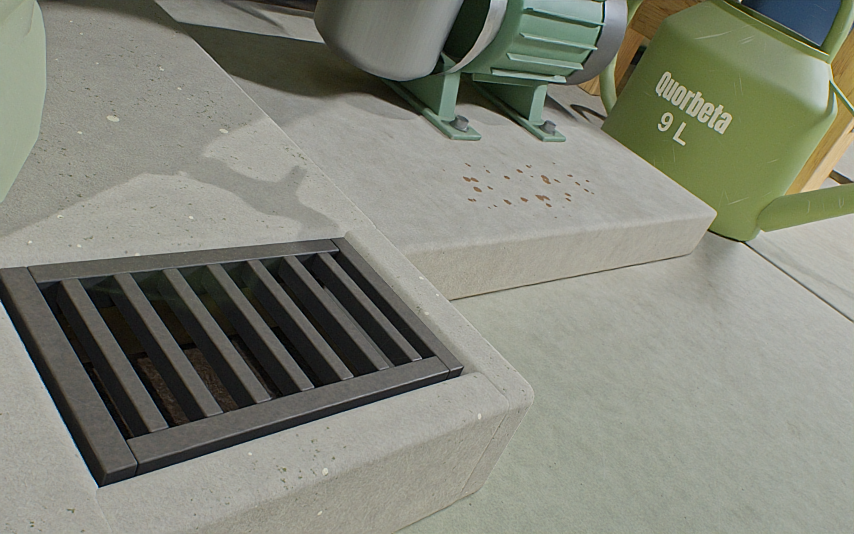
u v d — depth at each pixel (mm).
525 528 456
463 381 404
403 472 368
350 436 339
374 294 444
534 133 855
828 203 960
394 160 652
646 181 880
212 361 356
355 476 337
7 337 310
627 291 776
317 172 530
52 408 292
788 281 987
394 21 656
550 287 718
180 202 434
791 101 939
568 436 544
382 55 671
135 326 354
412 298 450
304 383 355
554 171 788
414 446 359
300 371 361
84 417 293
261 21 1000
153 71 556
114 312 399
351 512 357
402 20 657
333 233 477
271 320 485
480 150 753
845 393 782
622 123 1078
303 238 460
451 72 743
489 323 623
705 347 743
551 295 705
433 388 390
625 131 1069
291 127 623
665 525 508
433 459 383
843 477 648
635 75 1081
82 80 503
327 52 807
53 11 570
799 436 674
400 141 691
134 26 607
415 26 663
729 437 628
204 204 442
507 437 432
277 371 363
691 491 549
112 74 527
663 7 1288
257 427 323
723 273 921
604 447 550
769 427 667
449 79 762
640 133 1047
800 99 939
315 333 388
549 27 773
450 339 432
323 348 381
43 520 254
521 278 677
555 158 822
